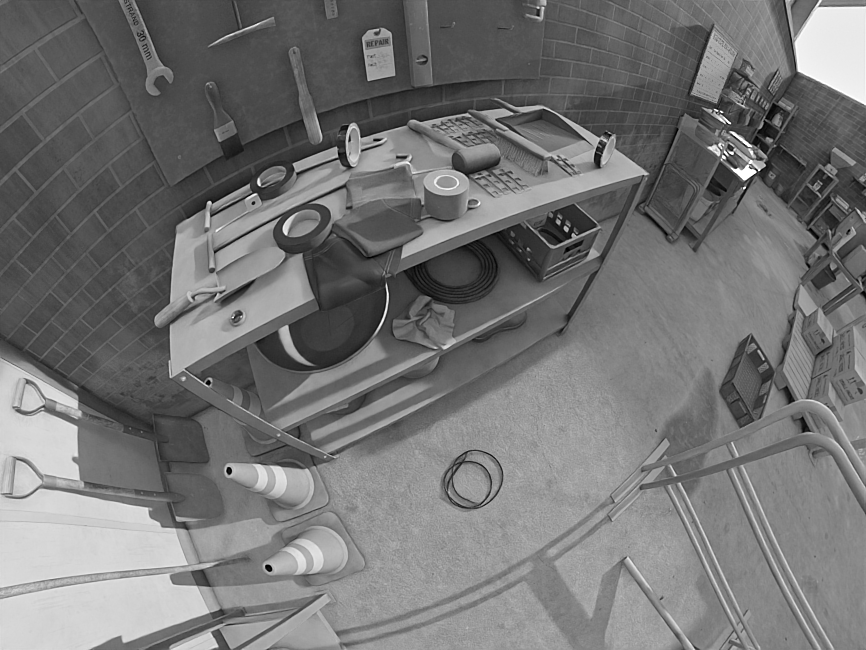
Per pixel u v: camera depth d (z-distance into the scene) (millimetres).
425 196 551
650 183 1894
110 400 913
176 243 622
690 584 734
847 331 784
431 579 999
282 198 654
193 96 423
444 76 707
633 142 1374
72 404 656
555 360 1471
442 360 1372
